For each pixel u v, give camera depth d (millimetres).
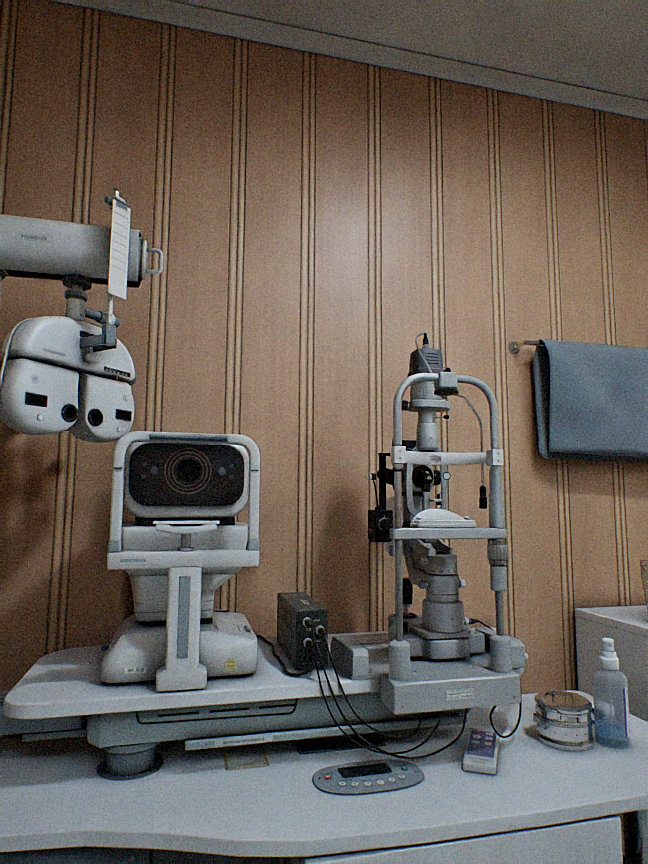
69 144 1607
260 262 1705
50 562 1479
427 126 1898
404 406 1377
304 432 1681
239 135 1736
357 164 1819
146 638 1115
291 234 1739
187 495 1166
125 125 1651
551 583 1824
